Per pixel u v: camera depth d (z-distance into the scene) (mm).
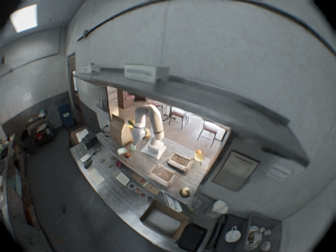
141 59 675
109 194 818
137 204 799
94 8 652
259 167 515
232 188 631
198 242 467
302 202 281
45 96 1756
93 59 1011
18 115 1023
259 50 307
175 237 508
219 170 655
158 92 371
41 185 1010
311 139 246
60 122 2463
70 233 648
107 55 846
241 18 271
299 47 153
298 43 146
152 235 578
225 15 304
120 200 796
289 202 386
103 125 1484
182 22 429
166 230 628
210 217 721
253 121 282
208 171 754
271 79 331
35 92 1412
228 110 320
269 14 168
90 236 773
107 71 866
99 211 1182
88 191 1407
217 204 701
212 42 414
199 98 375
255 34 278
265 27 227
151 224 661
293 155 172
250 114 333
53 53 1444
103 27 720
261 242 372
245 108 384
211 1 288
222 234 579
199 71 521
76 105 2321
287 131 274
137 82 482
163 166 890
